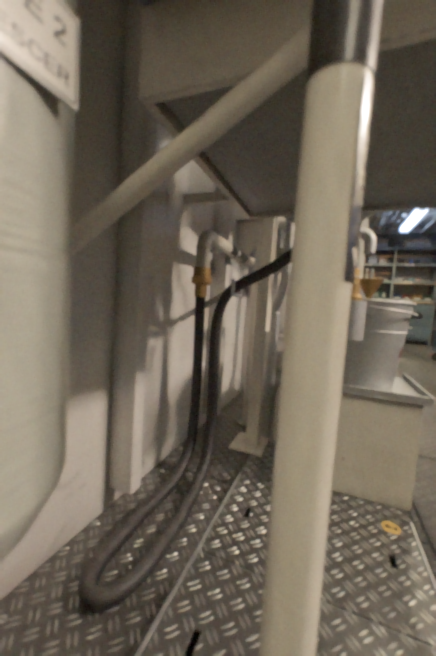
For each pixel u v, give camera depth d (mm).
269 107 359
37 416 139
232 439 1110
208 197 882
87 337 603
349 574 570
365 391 769
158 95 341
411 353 4245
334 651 439
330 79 142
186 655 575
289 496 160
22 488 133
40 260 134
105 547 554
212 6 311
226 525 674
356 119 142
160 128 772
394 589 545
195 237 1016
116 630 447
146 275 658
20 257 123
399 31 251
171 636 444
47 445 148
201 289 840
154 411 869
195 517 692
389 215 4702
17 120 117
